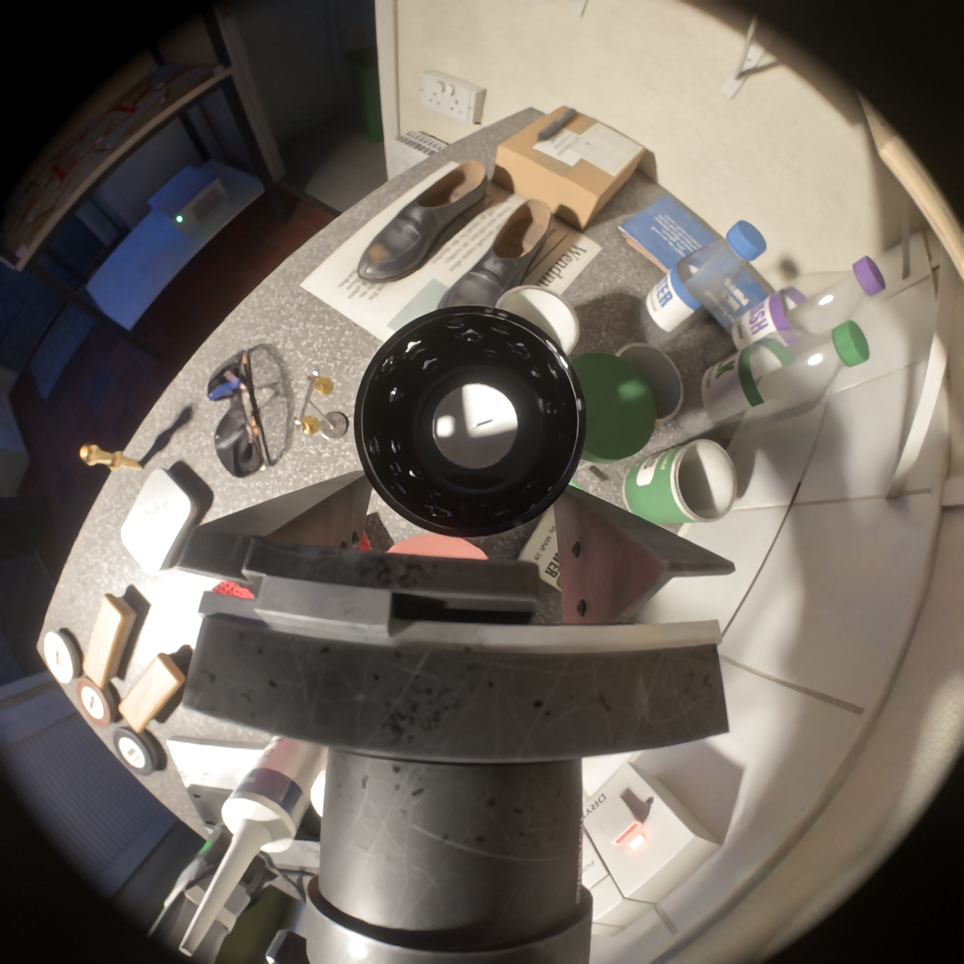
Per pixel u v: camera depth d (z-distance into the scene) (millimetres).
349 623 57
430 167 441
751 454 389
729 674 223
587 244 449
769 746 151
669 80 297
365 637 60
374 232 421
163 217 986
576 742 52
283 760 212
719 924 81
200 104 874
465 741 51
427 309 417
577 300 439
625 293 448
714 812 146
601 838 164
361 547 364
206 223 1083
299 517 87
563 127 395
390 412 173
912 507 145
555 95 433
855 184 230
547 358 149
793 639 191
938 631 92
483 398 177
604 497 418
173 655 347
